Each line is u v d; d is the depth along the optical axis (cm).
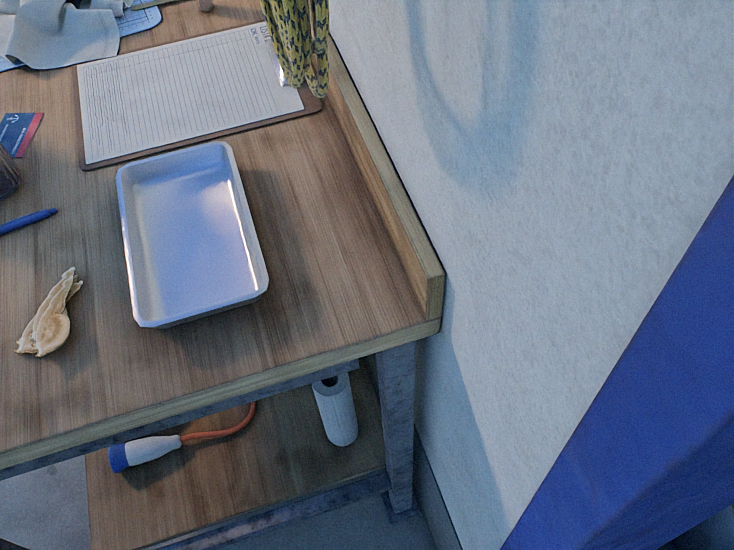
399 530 135.0
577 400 38.0
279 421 125.6
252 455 122.0
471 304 54.2
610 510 36.4
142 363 64.1
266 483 118.9
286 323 65.8
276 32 49.7
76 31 94.6
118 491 119.4
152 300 67.9
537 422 46.4
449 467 88.9
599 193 28.7
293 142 80.8
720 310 22.0
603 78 25.8
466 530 90.5
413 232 61.7
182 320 65.3
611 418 32.8
